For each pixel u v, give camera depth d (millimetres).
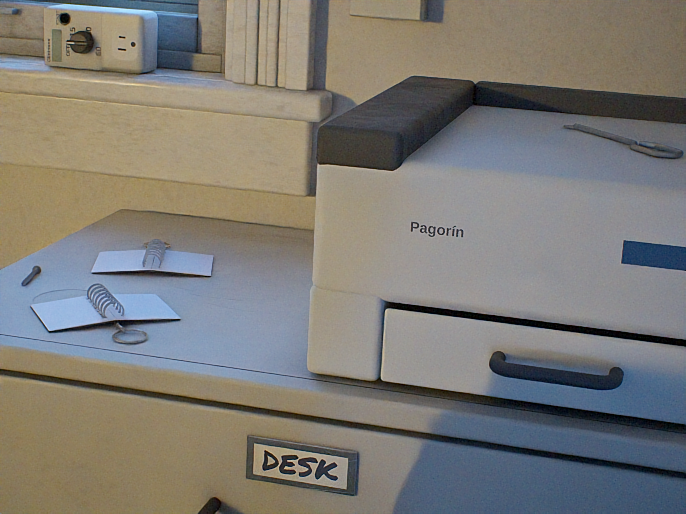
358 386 950
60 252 1249
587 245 885
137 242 1297
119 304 1055
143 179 1444
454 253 911
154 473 988
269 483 964
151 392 984
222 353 1003
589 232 883
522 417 909
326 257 937
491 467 915
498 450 913
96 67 1406
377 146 907
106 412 986
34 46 1494
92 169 1438
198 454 974
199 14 1446
